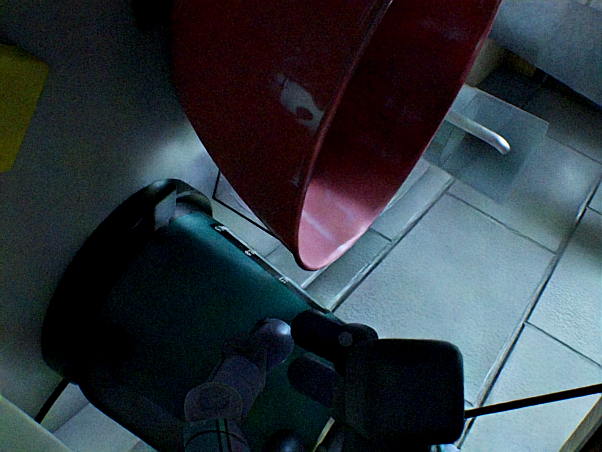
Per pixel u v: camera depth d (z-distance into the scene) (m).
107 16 0.445
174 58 0.477
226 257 0.578
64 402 0.671
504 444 0.852
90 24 0.435
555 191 1.361
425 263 1.075
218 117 0.447
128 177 0.562
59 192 0.496
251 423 0.537
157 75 0.524
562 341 1.029
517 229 1.221
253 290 0.564
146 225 0.575
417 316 0.980
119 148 0.531
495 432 0.862
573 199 1.357
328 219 0.589
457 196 1.246
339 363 0.202
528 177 1.372
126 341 0.548
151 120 0.548
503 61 1.759
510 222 1.231
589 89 1.340
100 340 0.530
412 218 1.155
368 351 0.104
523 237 1.207
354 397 0.110
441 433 0.102
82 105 0.469
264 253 0.947
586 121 1.658
